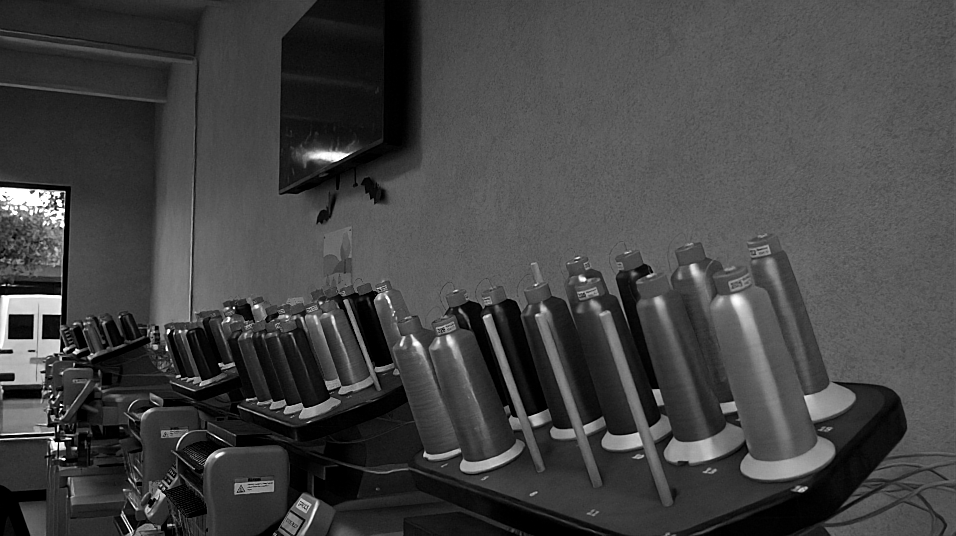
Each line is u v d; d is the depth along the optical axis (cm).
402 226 290.3
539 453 77.6
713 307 61.0
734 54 157.3
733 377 61.2
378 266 308.3
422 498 146.2
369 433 143.7
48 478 560.6
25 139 787.9
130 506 384.5
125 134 829.5
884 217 128.7
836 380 135.4
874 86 130.9
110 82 754.6
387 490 144.6
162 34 650.3
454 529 72.3
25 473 772.2
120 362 404.4
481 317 91.1
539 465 77.5
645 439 61.8
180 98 709.0
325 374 146.9
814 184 140.5
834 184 137.0
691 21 167.7
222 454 131.2
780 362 59.8
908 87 125.7
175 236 707.0
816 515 58.2
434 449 90.4
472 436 82.6
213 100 585.0
